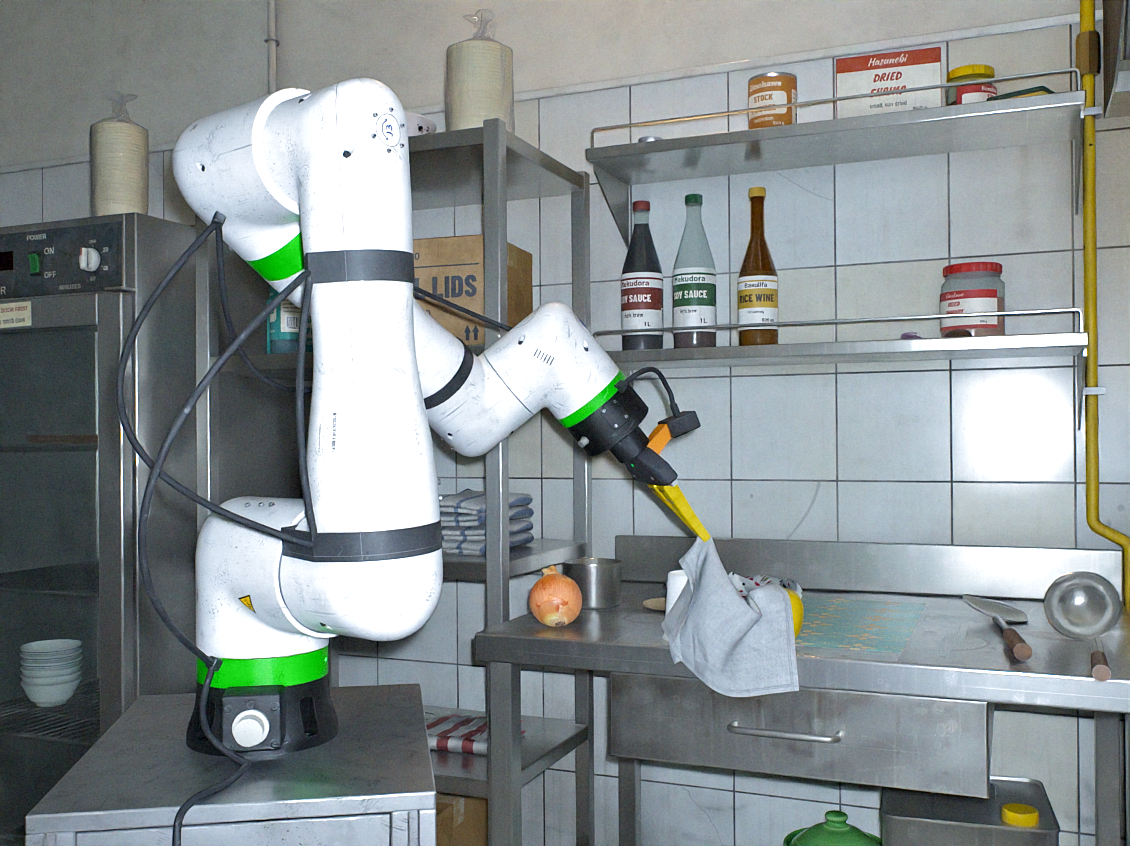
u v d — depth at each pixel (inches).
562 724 83.63
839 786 78.91
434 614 91.98
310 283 38.30
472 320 74.24
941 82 76.33
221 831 36.72
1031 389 74.02
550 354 52.73
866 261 78.28
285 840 37.06
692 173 81.38
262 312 36.99
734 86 82.07
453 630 91.27
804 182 80.01
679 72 83.52
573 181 81.68
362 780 39.10
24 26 110.67
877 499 77.93
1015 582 73.29
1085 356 66.05
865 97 72.15
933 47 76.54
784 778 80.46
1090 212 71.47
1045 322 73.69
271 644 42.68
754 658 55.89
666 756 59.03
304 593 39.63
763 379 81.15
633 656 58.54
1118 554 70.89
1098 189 72.46
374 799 37.47
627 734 59.91
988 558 73.96
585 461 83.53
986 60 75.19
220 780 39.23
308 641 43.69
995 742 74.83
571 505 87.14
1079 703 50.11
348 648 95.31
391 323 38.82
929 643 57.96
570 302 87.23
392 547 38.31
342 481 38.14
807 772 56.09
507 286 76.90
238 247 44.64
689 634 56.25
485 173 70.00
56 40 108.96
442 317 74.93
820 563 78.33
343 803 37.30
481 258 74.06
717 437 82.50
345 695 52.08
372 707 49.72
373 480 38.09
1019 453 74.30
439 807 78.86
